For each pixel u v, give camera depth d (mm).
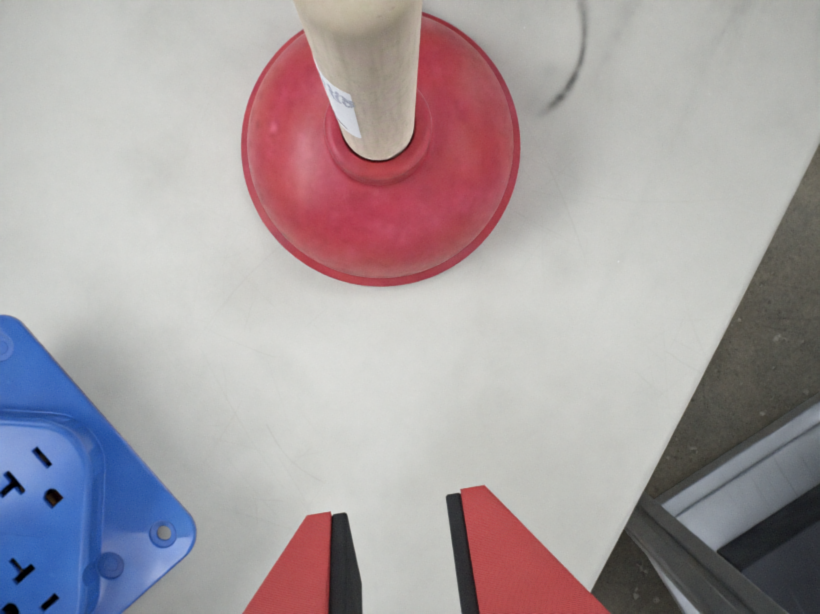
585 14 479
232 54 477
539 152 480
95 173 477
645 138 480
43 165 476
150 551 451
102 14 476
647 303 481
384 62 236
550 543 482
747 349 1508
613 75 480
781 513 1343
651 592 1510
